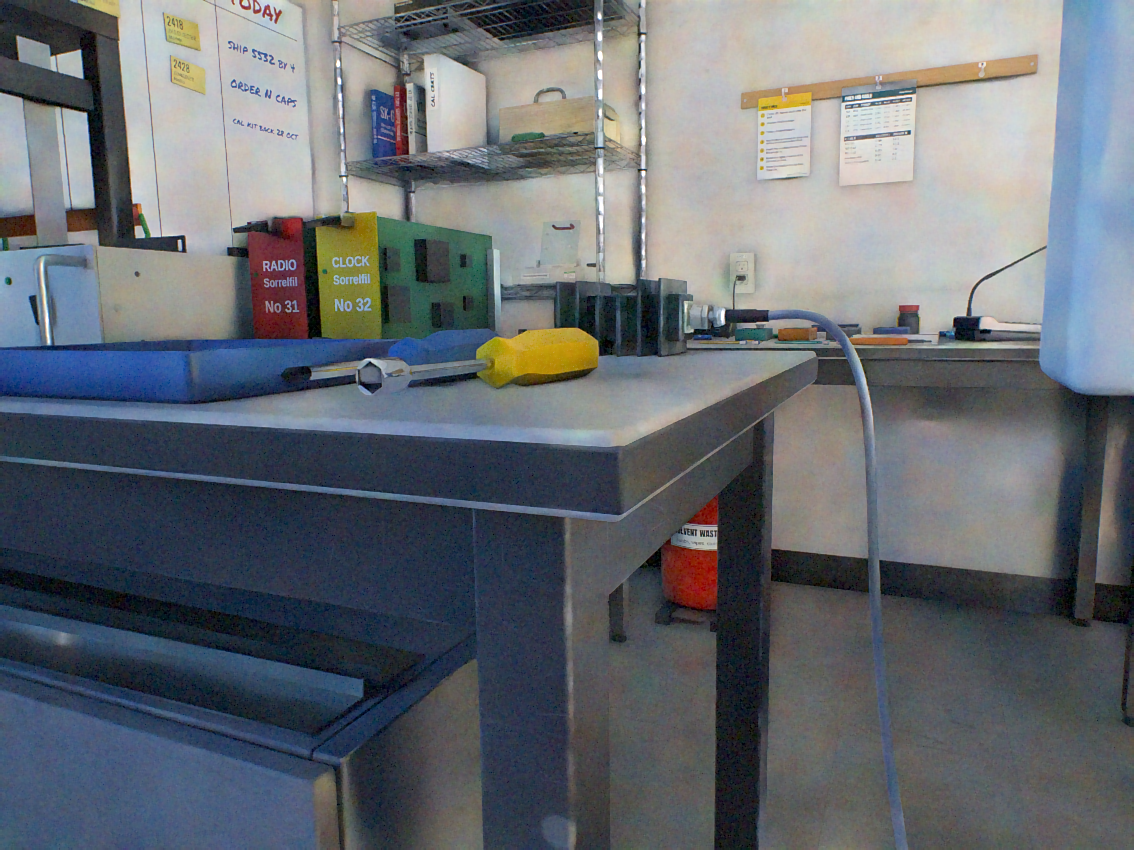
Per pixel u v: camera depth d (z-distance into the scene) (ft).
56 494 1.316
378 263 1.888
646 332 2.075
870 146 7.072
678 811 4.311
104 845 1.442
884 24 6.950
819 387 7.571
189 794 1.323
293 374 1.001
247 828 1.274
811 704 5.460
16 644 1.708
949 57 6.777
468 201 8.894
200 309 2.039
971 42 6.696
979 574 7.186
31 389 1.178
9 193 5.177
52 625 1.786
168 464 0.998
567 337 1.335
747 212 7.641
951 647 6.342
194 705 1.424
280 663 1.517
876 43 6.995
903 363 5.406
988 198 6.791
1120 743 4.910
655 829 4.163
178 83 6.304
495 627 0.945
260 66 7.086
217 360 1.073
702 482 1.589
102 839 1.442
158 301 1.925
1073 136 0.899
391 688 1.488
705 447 1.038
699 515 6.848
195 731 1.356
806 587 7.774
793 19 7.251
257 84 7.063
